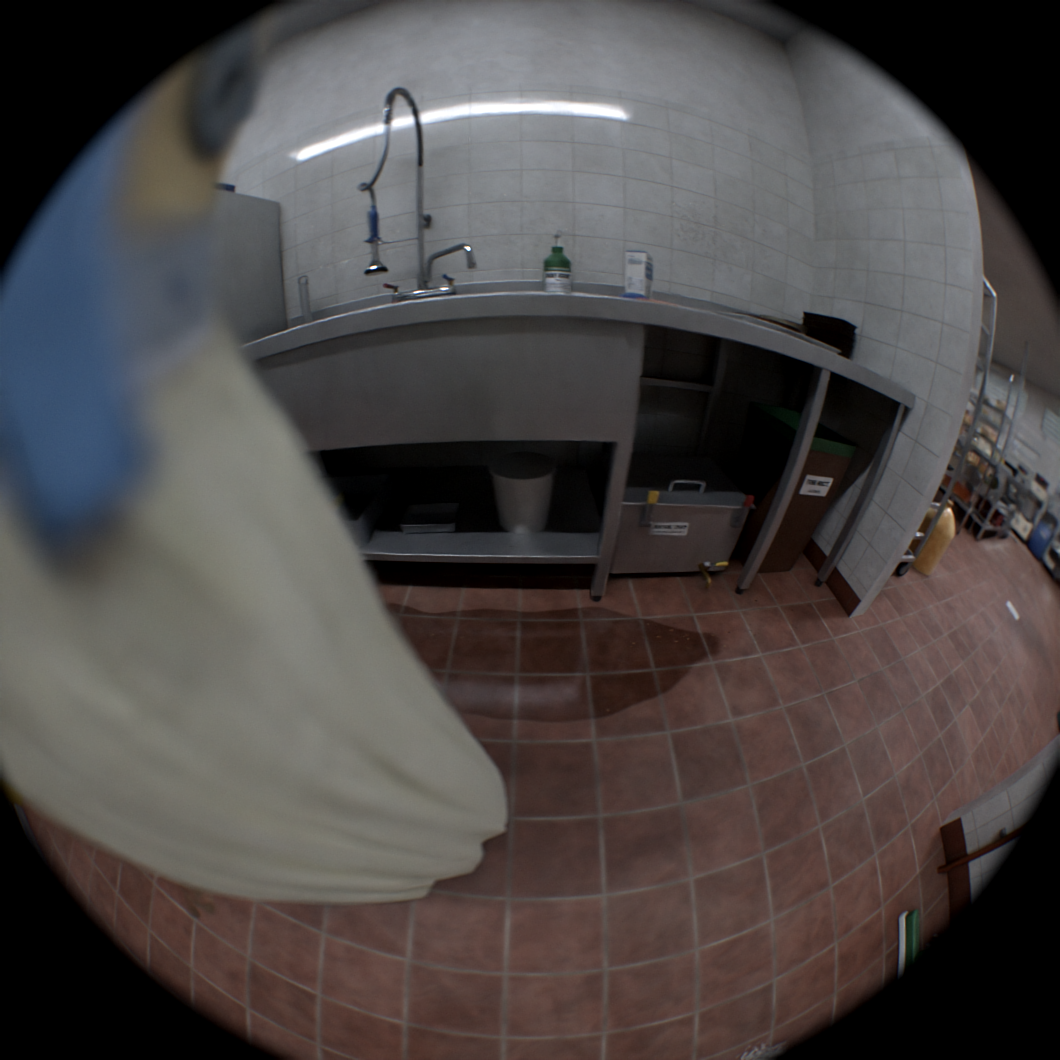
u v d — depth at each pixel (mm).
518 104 554
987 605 658
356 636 166
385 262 992
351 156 650
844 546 940
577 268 1026
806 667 795
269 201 652
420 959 252
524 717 778
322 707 126
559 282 959
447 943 298
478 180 797
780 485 839
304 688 117
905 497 650
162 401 60
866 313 645
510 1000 177
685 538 1055
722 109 420
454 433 751
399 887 277
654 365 1247
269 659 101
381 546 1032
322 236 876
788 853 362
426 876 266
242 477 103
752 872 358
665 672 866
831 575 1056
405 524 1114
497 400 704
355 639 165
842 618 925
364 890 203
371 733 161
